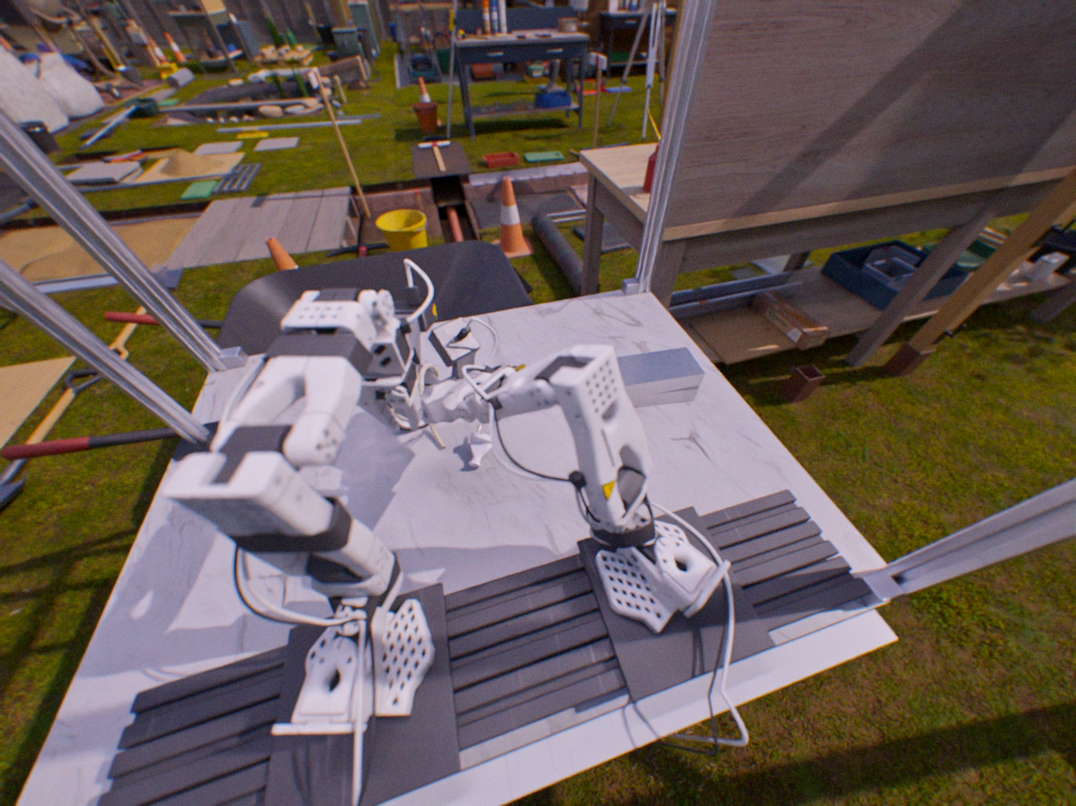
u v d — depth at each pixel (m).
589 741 0.341
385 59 8.755
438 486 0.510
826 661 0.379
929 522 1.328
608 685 0.333
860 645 0.387
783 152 0.921
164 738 0.315
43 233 3.054
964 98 0.949
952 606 1.162
